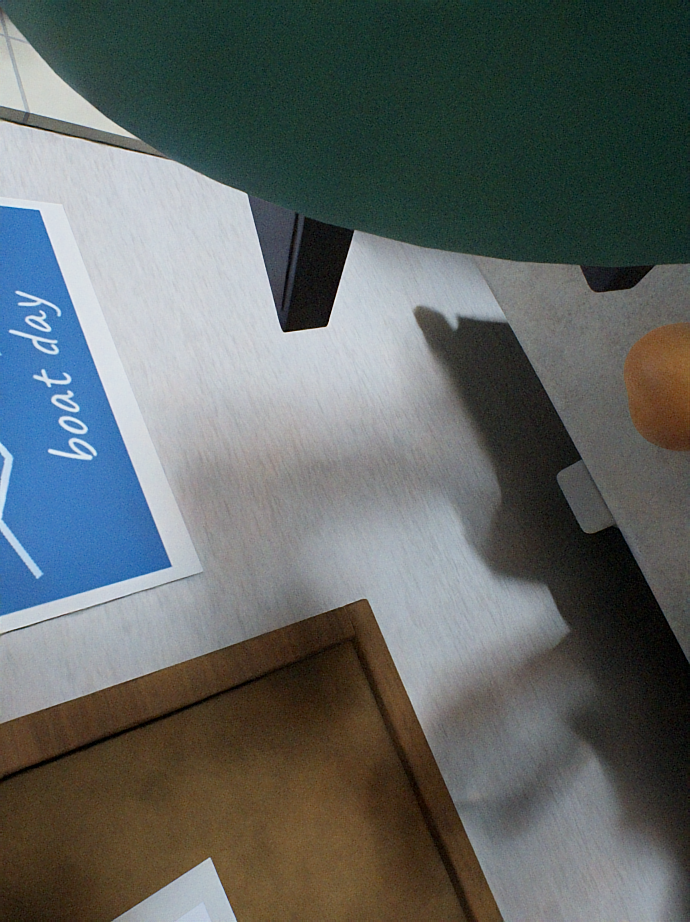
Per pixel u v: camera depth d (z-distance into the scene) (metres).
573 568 0.480
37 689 0.221
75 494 0.263
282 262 0.054
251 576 0.300
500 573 0.421
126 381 0.306
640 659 0.479
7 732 0.196
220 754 0.242
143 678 0.232
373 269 0.504
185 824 0.222
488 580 0.409
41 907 0.184
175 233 0.380
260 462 0.337
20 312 0.286
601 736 0.406
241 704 0.257
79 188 0.348
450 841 0.280
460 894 0.273
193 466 0.309
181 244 0.379
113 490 0.275
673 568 0.380
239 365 0.362
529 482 0.498
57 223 0.324
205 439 0.322
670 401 0.310
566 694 0.404
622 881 0.355
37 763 0.199
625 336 0.389
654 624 0.518
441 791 0.290
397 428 0.425
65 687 0.227
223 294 0.381
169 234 0.377
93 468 0.273
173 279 0.361
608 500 0.407
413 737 0.295
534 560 0.452
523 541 0.455
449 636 0.363
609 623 0.475
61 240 0.321
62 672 0.229
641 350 0.326
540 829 0.336
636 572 0.540
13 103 0.334
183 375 0.332
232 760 0.244
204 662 0.250
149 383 0.316
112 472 0.278
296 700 0.274
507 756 0.347
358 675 0.300
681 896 0.380
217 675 0.250
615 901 0.344
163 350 0.332
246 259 0.411
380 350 0.456
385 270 0.515
